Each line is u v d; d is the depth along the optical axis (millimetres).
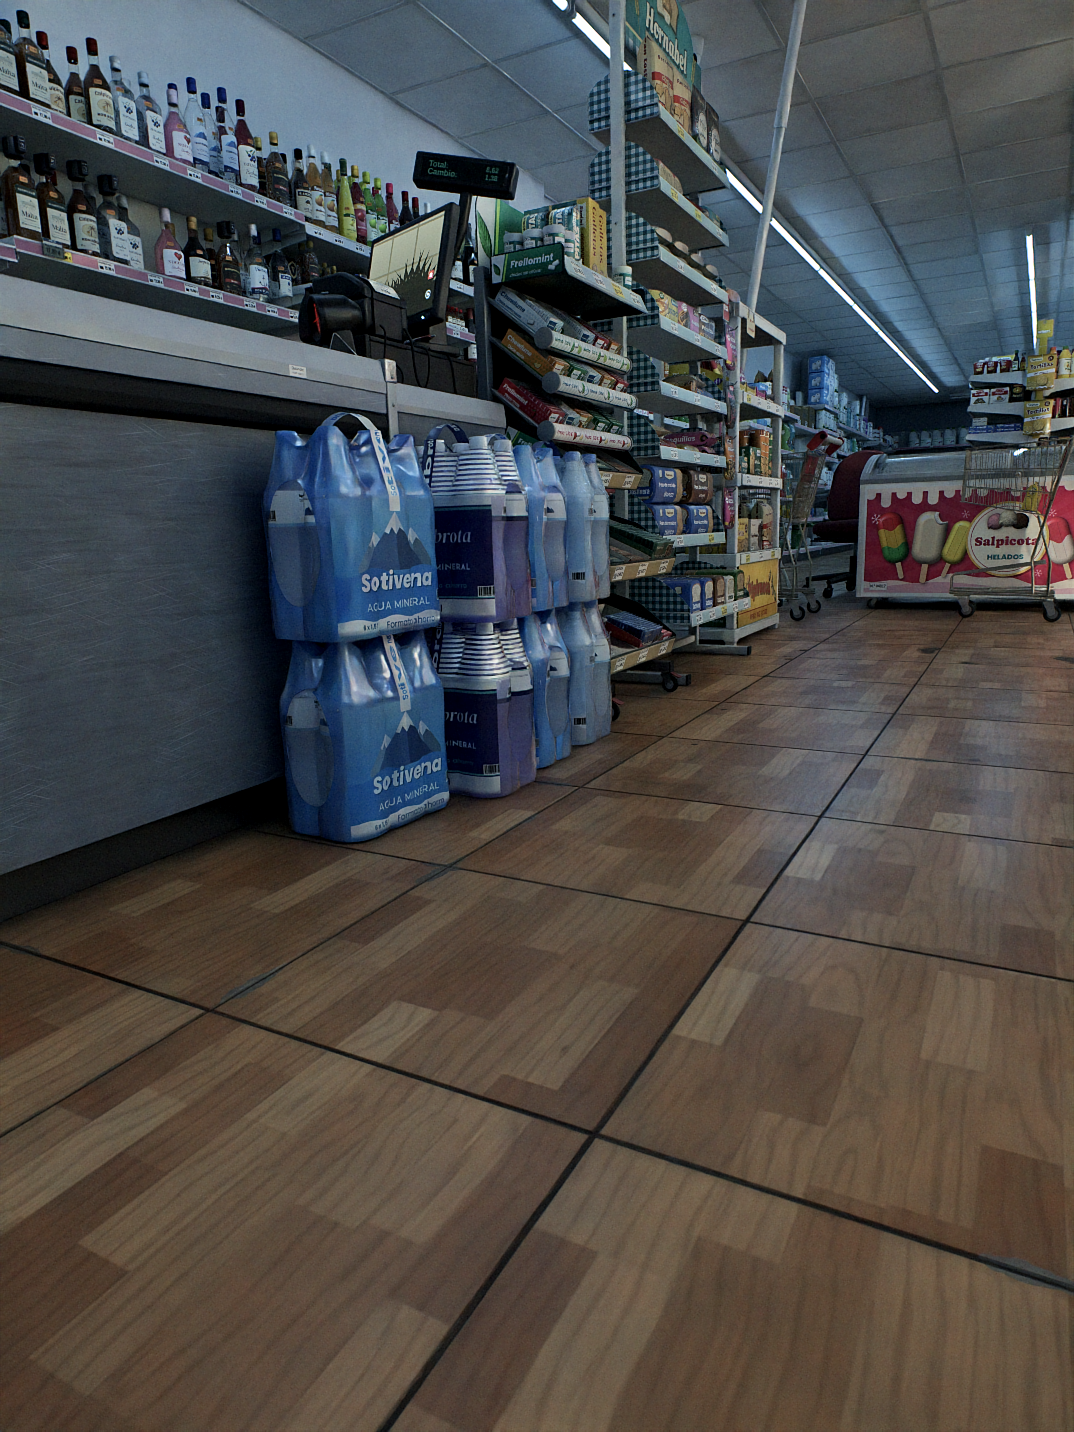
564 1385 527
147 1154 735
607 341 2455
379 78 4270
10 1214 674
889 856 1331
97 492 1218
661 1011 927
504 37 3944
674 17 2798
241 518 1441
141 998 984
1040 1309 568
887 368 13101
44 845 1186
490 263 2180
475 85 4365
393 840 1462
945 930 1089
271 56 3784
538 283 2252
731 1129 744
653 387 2656
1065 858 1304
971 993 945
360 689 1421
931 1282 590
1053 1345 543
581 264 2193
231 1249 635
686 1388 523
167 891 1279
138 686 1295
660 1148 724
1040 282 8437
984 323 10188
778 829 1461
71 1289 605
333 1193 686
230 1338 564
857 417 13723
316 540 1358
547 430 2198
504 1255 624
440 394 1922
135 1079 837
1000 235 6968
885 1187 675
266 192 3378
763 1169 698
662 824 1501
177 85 3396
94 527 1218
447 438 1954
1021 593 4143
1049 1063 821
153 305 3197
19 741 1147
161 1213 670
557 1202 670
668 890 1232
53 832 1196
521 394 2232
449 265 1935
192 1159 727
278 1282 606
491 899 1219
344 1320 575
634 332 2720
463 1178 697
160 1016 946
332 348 1692
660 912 1162
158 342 1276
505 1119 765
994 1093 781
